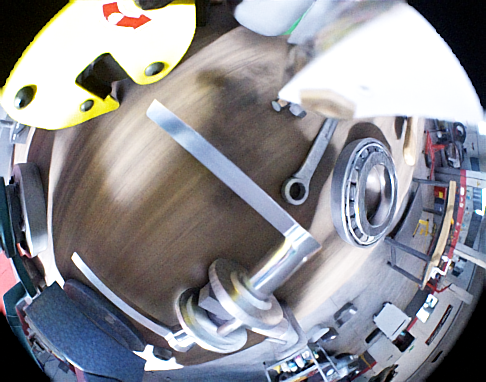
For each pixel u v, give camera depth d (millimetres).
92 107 72
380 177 141
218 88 113
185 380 1449
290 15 54
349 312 1438
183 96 110
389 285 1636
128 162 112
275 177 130
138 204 119
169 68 96
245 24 84
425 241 1867
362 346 2378
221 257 134
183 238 128
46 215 95
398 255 1262
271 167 128
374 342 2863
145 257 126
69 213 106
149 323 99
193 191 123
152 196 119
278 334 104
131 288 128
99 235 116
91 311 102
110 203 114
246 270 135
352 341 1896
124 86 98
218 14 91
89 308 103
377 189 149
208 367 1356
